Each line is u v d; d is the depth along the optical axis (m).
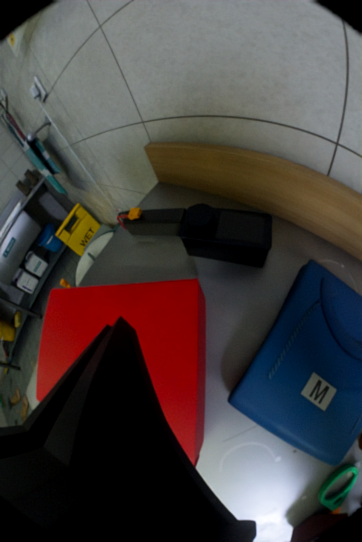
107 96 0.197
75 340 0.153
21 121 0.418
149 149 0.256
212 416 0.138
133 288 0.161
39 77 0.148
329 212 0.148
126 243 0.271
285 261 0.187
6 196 1.025
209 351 0.170
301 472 0.072
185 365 0.119
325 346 0.113
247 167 0.184
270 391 0.114
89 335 0.152
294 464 0.082
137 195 0.489
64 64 0.124
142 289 0.158
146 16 0.051
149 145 0.255
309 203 0.162
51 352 0.155
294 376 0.112
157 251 0.245
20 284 1.235
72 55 0.105
